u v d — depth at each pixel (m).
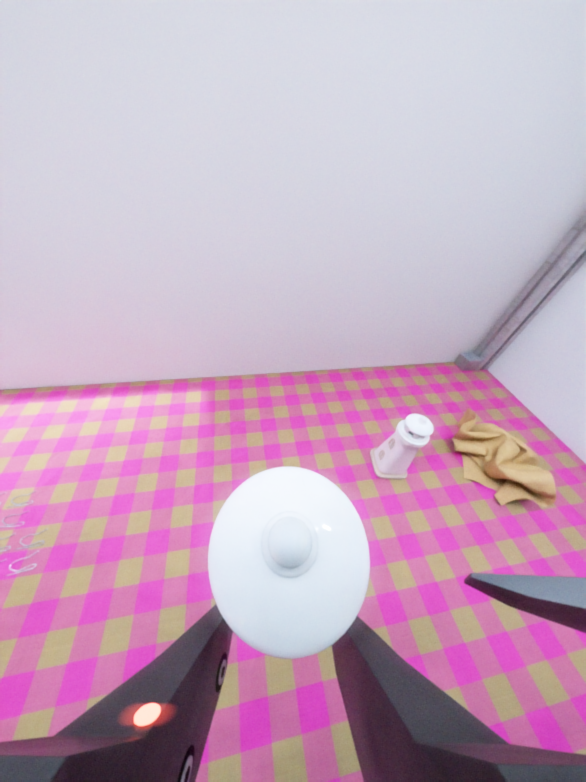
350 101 0.303
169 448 0.461
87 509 0.382
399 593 0.339
